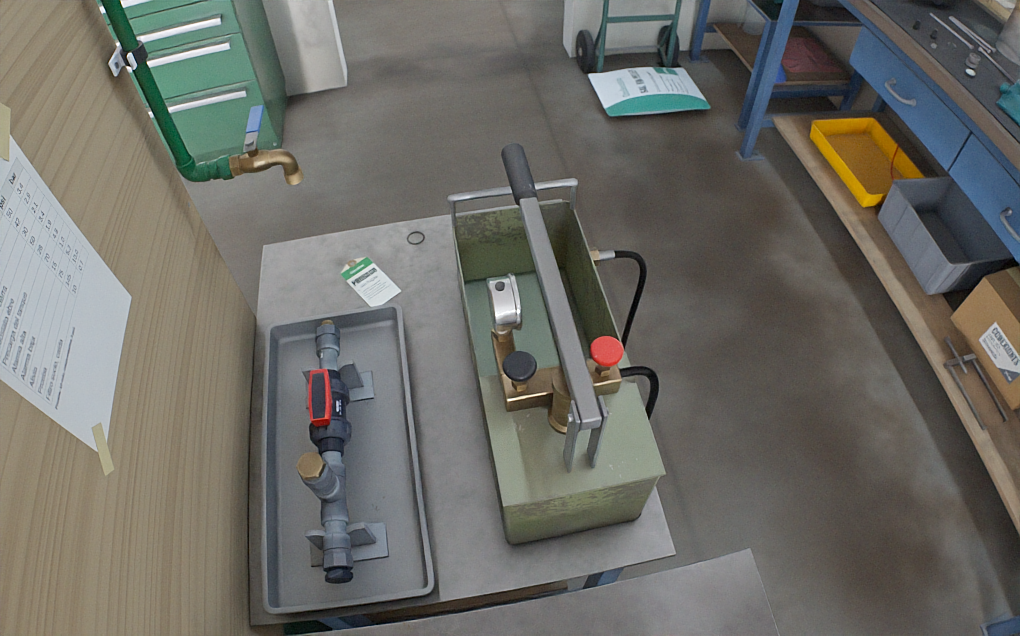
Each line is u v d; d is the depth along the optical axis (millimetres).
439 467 877
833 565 1446
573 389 605
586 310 963
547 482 683
